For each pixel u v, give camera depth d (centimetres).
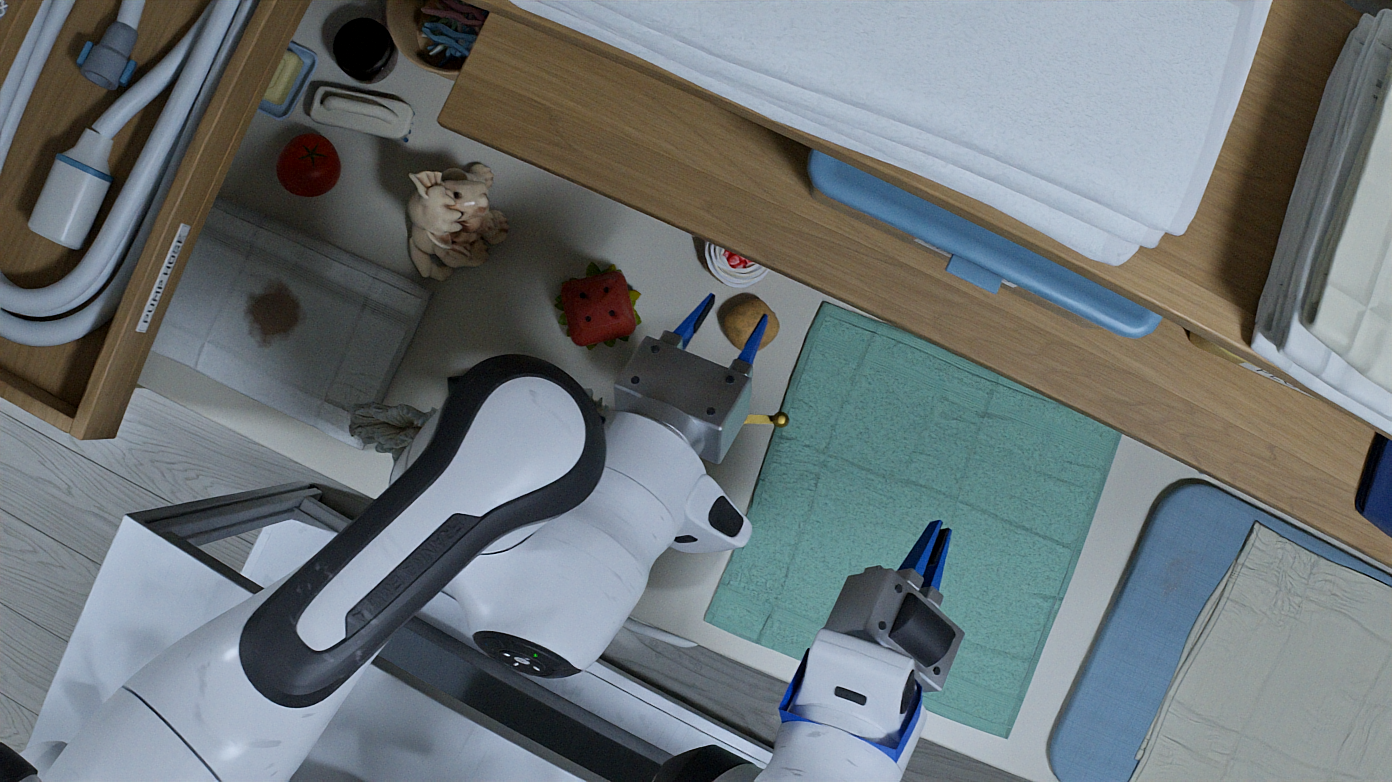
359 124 131.6
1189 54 55.2
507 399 78.1
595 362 135.2
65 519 218.1
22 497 217.9
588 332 127.7
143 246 94.7
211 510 162.9
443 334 134.9
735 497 135.5
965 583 135.6
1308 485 91.4
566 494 79.0
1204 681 133.2
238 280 133.5
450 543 75.5
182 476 218.6
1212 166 55.2
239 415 134.4
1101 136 55.0
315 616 72.3
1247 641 133.5
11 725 217.7
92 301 96.9
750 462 135.6
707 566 135.5
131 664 138.7
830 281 90.6
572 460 78.8
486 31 90.1
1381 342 57.8
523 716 194.7
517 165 135.1
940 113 55.2
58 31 95.9
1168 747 133.1
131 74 95.6
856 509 135.4
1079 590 136.3
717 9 54.7
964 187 60.7
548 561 85.9
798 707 88.9
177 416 218.6
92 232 96.9
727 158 90.5
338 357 133.7
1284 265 62.8
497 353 135.0
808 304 135.7
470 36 128.5
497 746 139.6
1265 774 133.4
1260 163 65.1
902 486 135.5
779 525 135.1
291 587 72.5
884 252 90.7
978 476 135.6
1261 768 133.4
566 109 90.3
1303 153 65.1
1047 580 135.6
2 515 217.8
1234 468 91.3
